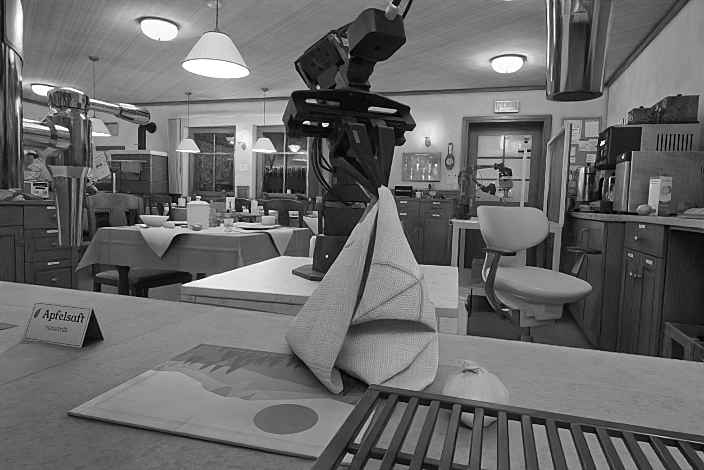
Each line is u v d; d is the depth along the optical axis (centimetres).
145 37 454.1
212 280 83.7
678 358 194.3
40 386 39.9
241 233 221.2
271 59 512.4
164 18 404.0
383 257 41.3
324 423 34.3
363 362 41.6
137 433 32.5
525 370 47.6
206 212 238.2
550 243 523.5
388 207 43.8
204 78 603.3
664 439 17.5
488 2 351.6
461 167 620.1
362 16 43.4
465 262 654.9
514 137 626.9
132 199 289.8
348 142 48.3
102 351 49.3
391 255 41.1
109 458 29.3
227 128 747.7
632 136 283.9
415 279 39.9
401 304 39.8
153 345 51.8
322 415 35.6
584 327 303.6
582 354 53.6
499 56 475.1
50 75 612.9
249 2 365.5
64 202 27.2
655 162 256.1
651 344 202.8
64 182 27.1
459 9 365.9
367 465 29.5
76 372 43.3
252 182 726.9
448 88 614.1
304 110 45.4
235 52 242.6
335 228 93.5
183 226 243.9
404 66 522.4
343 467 29.1
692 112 274.8
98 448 30.4
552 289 227.6
